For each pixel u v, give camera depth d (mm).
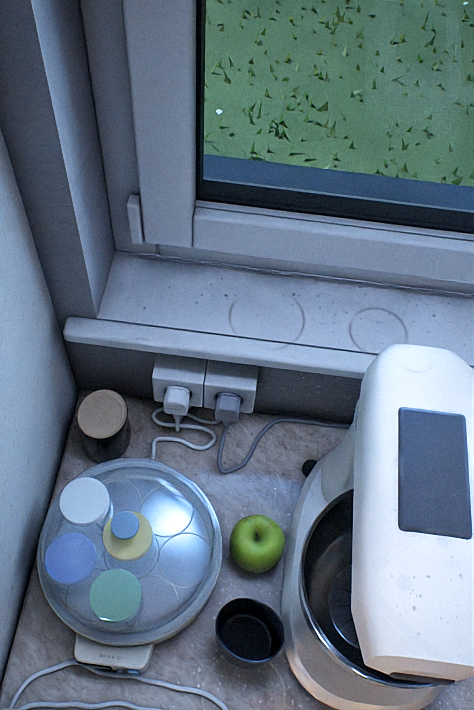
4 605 874
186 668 909
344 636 894
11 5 567
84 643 876
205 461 1058
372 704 862
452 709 900
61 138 687
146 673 904
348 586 926
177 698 891
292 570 942
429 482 701
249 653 918
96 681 896
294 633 900
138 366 1038
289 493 1039
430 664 632
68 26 664
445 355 800
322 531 881
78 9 688
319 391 1038
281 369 998
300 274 1024
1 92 642
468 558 669
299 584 815
